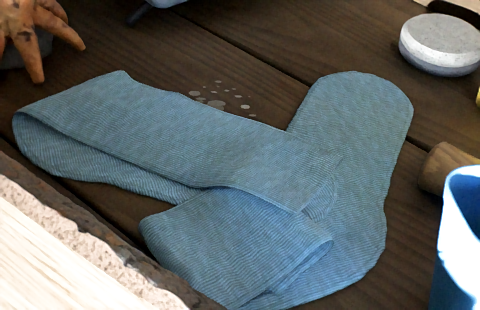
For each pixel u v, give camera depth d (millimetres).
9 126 536
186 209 475
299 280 443
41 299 360
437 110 598
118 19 666
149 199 490
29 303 363
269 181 490
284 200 474
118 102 549
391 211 501
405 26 656
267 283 433
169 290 332
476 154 558
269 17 693
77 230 352
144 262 350
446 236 385
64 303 350
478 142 569
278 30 675
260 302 428
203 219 468
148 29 657
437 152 512
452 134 575
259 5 709
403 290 448
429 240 483
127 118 541
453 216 371
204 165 513
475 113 599
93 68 603
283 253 448
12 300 368
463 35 649
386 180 521
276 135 544
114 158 515
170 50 634
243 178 487
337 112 580
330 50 656
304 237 453
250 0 715
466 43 638
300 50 652
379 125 571
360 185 515
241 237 459
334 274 449
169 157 517
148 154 517
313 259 454
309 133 555
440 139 568
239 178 487
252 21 684
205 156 521
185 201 482
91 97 549
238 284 431
